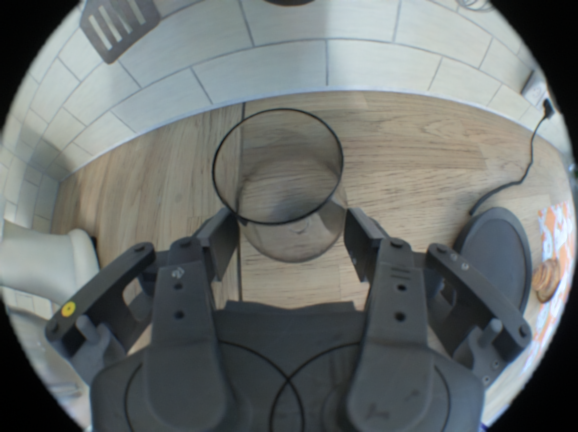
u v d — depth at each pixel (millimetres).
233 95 225
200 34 130
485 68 112
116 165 249
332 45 157
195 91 207
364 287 159
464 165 171
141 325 52
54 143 180
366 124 200
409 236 164
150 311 58
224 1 98
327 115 210
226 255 92
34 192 205
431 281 58
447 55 128
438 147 181
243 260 180
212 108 238
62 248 162
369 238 73
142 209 214
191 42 137
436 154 180
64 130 170
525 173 141
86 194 252
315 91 223
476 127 180
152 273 61
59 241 161
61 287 140
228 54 163
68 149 218
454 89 178
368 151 191
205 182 208
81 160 268
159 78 171
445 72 155
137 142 252
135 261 55
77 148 229
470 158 171
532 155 141
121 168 244
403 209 171
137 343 169
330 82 211
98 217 228
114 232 214
